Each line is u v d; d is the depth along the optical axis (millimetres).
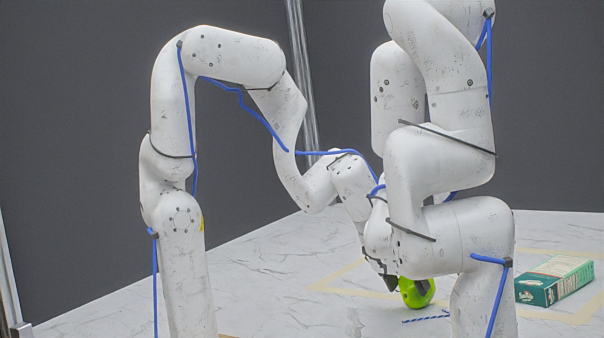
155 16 2352
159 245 1633
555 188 2318
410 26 1171
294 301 1958
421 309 1782
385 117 1322
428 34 1159
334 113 2766
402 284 1765
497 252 1183
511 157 2384
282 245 2440
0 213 1966
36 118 2078
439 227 1178
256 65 1562
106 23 2229
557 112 2266
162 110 1600
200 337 1662
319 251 2321
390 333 1683
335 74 2728
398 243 1191
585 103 2211
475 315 1201
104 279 2236
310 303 1927
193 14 2456
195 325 1656
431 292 1759
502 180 2418
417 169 1161
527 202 2382
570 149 2265
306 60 2775
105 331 1965
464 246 1176
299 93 1673
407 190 1163
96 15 2205
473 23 1231
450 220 1183
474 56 1167
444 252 1176
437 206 1207
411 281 1755
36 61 2076
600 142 2208
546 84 2269
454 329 1238
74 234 2164
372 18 2588
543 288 1673
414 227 1168
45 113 2097
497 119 2387
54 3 2112
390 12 1199
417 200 1177
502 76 2348
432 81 1182
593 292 1721
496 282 1190
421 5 1168
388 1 1206
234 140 2588
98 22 2210
